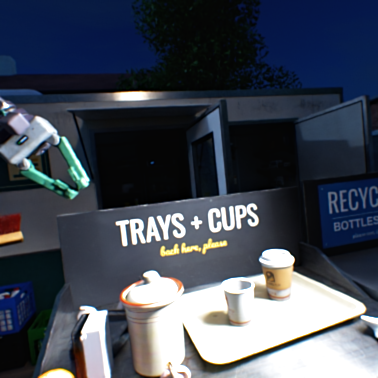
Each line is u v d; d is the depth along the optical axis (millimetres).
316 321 613
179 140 4294
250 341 565
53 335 620
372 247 1030
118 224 821
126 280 831
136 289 518
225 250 905
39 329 1996
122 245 825
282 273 704
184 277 874
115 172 4217
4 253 2272
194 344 580
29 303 2193
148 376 496
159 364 488
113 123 2459
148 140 4302
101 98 2424
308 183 958
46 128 424
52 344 608
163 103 2562
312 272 906
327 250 982
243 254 921
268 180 4843
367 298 698
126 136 3914
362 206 1014
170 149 4120
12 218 959
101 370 465
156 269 852
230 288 676
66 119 2365
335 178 984
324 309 660
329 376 455
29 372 1925
